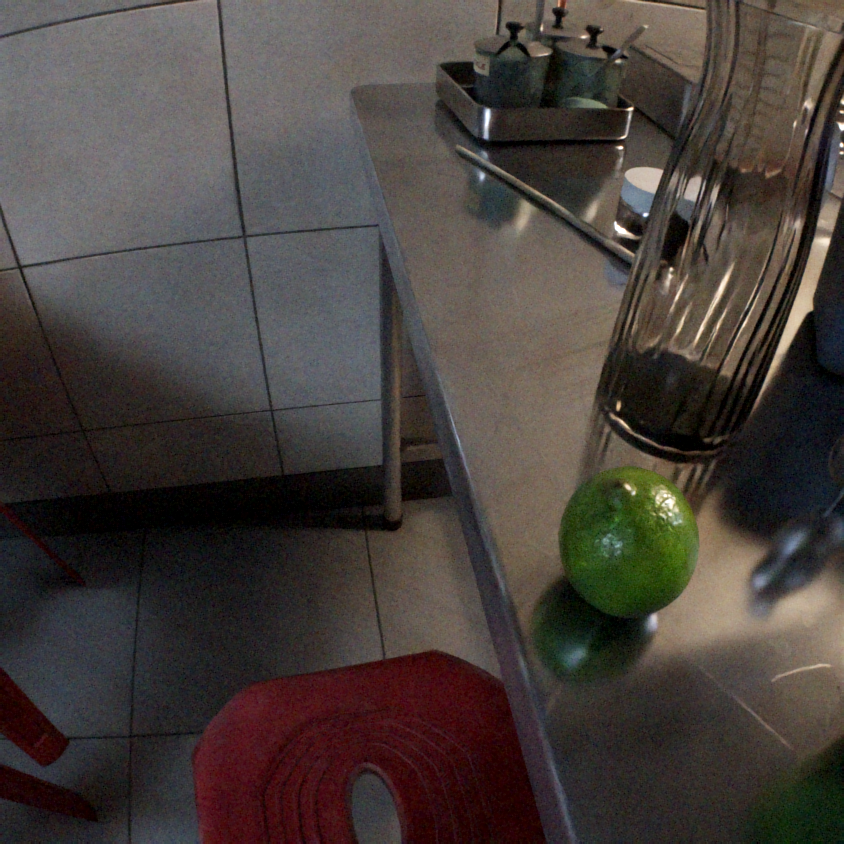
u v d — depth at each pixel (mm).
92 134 684
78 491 1093
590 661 247
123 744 909
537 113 559
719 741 224
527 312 398
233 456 1101
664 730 227
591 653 249
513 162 552
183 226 797
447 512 1243
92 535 1169
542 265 436
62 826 808
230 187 773
